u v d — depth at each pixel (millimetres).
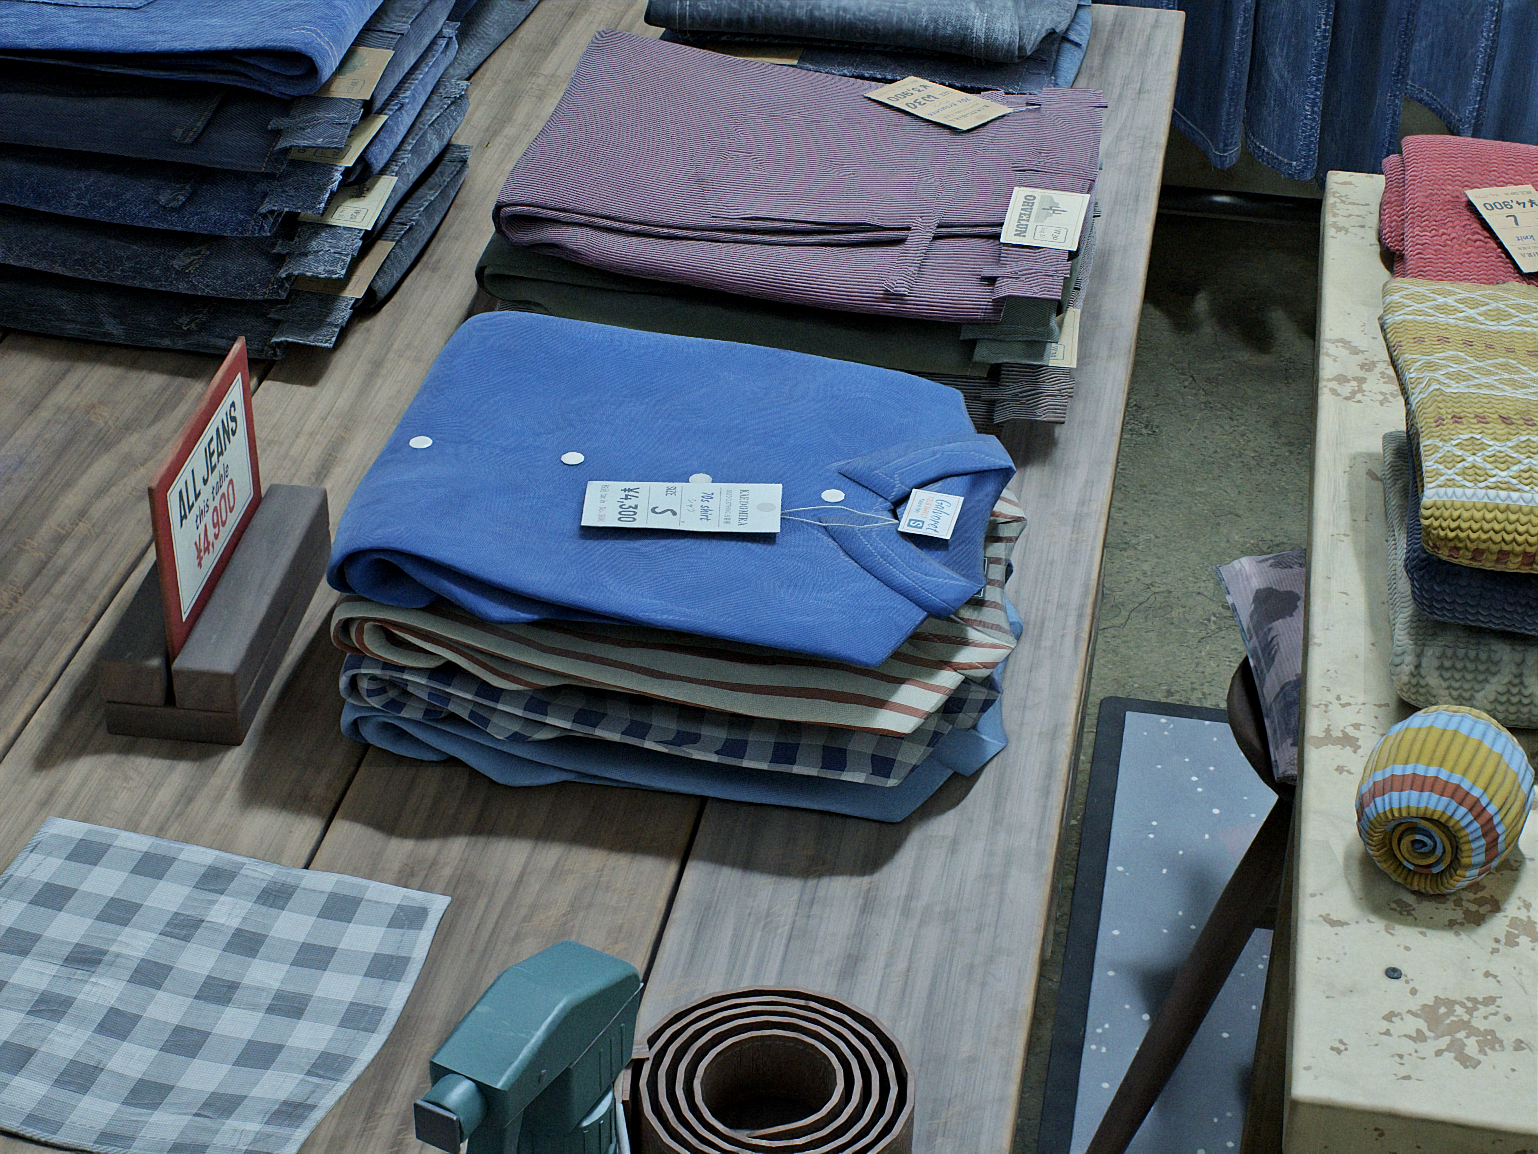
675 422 1226
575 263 1421
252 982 1051
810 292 1357
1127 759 2342
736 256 1375
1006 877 1109
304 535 1243
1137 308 1517
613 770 1144
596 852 1119
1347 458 1450
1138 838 2254
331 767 1164
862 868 1113
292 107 1396
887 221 1391
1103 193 1635
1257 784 2316
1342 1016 1094
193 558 1176
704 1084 971
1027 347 1357
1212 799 2298
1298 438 2803
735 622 1094
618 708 1135
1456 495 1189
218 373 1195
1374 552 1375
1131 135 1703
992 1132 991
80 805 1141
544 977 764
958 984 1056
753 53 1631
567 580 1109
